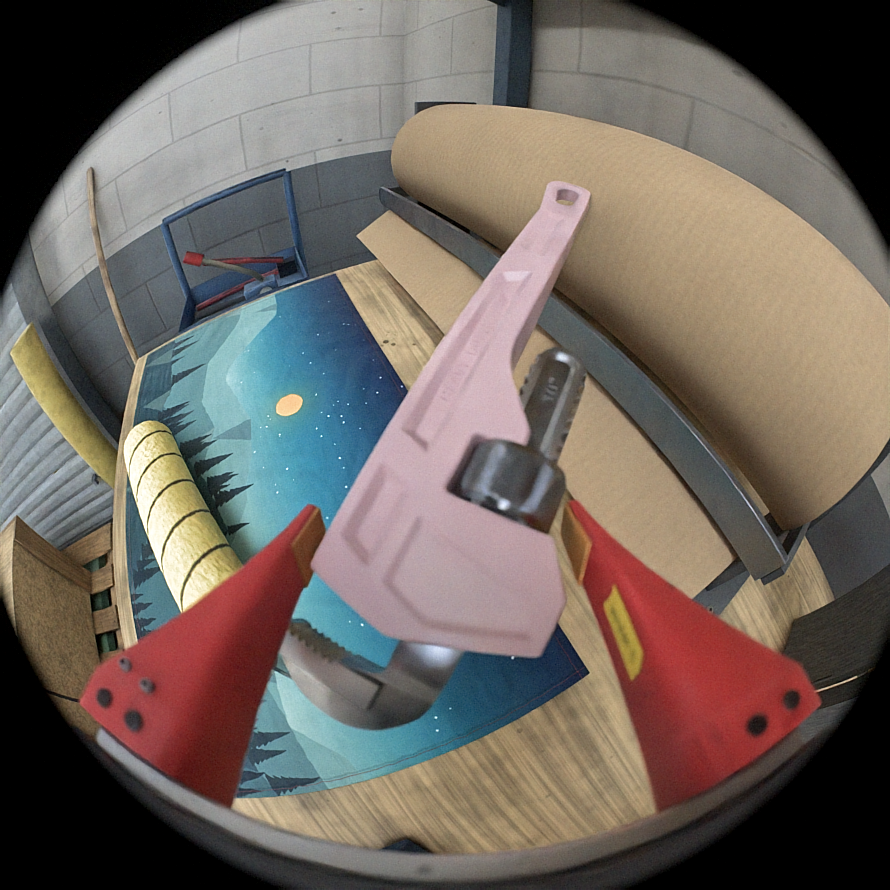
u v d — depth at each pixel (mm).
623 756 180
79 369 676
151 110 280
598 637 247
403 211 402
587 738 196
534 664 236
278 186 752
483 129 252
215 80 340
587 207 162
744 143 166
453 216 373
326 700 76
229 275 747
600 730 199
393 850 123
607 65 228
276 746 180
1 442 415
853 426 83
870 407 72
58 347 535
